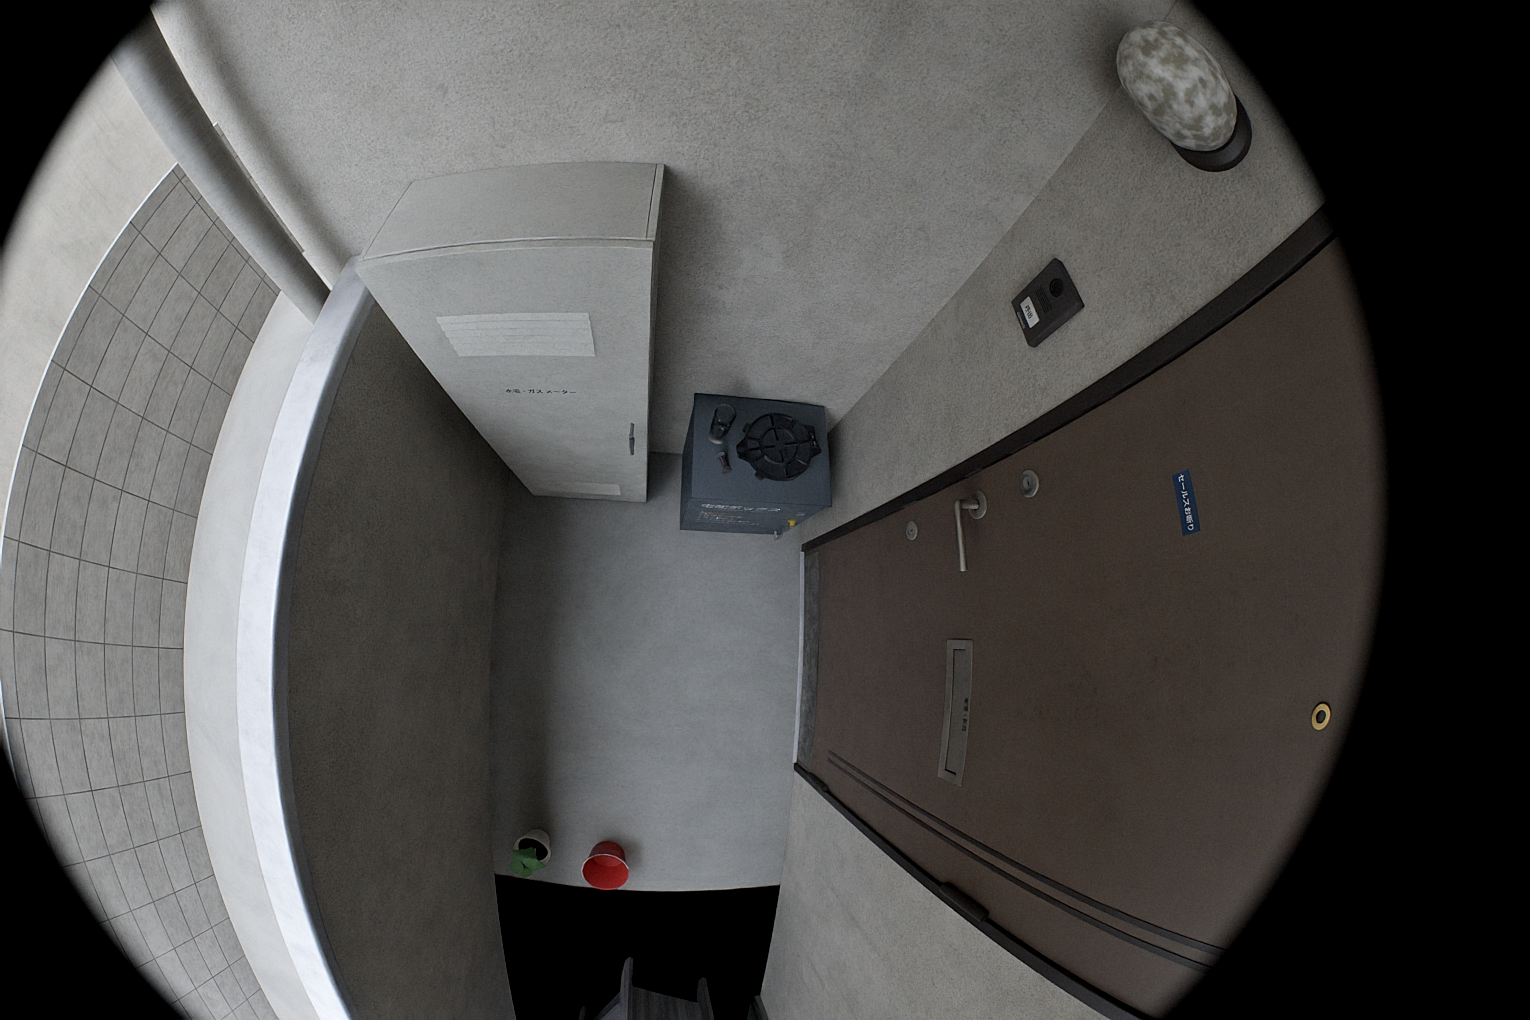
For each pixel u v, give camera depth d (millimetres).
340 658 611
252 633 431
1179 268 208
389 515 813
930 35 248
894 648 926
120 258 561
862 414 1192
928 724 728
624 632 1531
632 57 351
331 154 399
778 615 1585
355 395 652
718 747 1430
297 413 535
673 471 1713
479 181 502
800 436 1203
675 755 1412
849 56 316
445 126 419
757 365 1090
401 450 848
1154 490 301
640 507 1664
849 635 1181
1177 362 248
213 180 255
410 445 887
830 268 724
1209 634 191
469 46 299
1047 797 367
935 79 309
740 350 1030
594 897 1201
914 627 856
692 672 1506
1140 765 233
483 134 449
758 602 1594
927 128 391
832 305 830
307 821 404
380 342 706
